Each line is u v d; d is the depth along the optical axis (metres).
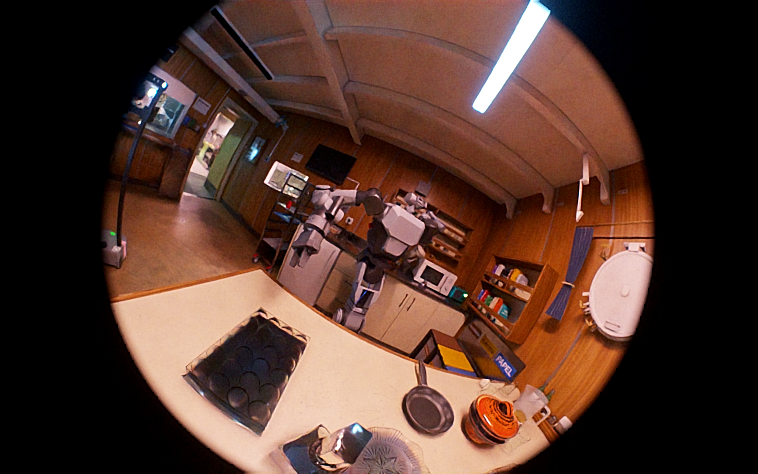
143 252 0.443
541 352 0.490
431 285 1.631
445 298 1.519
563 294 0.516
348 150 2.222
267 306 0.483
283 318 0.481
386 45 0.682
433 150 1.684
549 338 0.498
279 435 0.114
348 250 1.547
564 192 0.811
